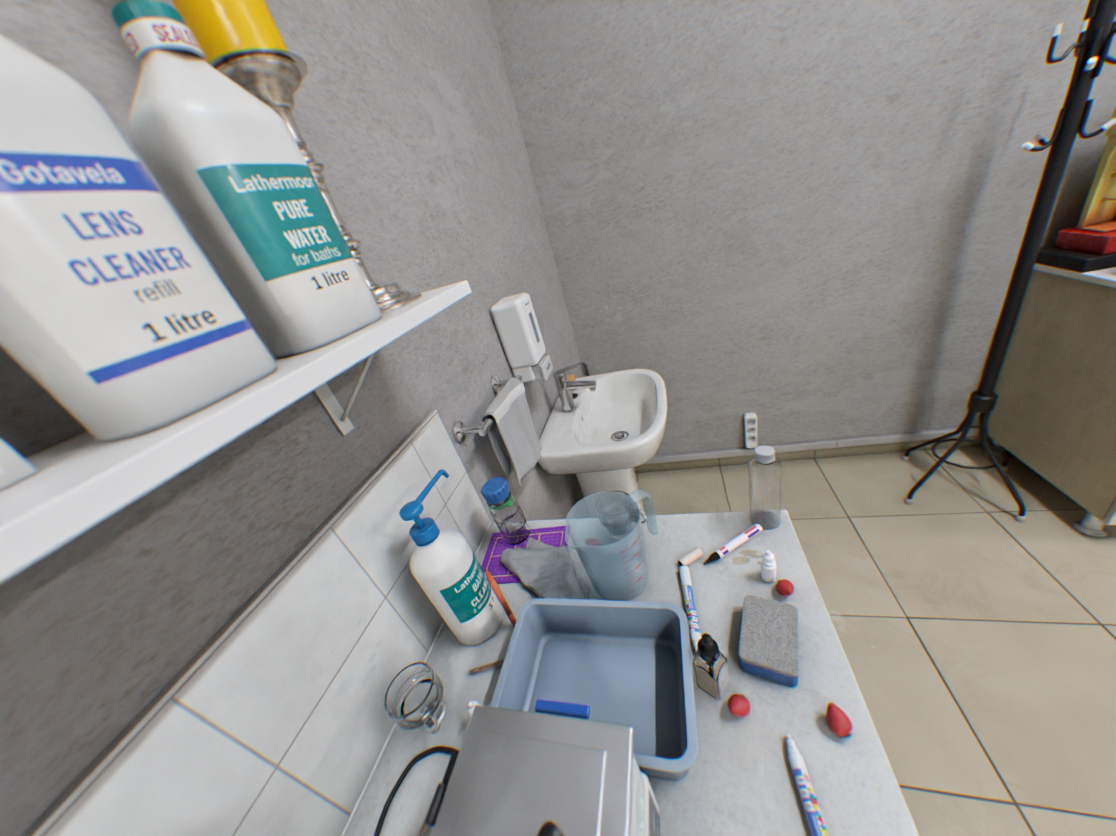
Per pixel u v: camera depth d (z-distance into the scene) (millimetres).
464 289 521
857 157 1323
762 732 433
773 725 435
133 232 222
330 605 480
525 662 545
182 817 328
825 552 1519
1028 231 1129
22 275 186
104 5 352
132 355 217
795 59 1230
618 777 285
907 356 1624
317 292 337
